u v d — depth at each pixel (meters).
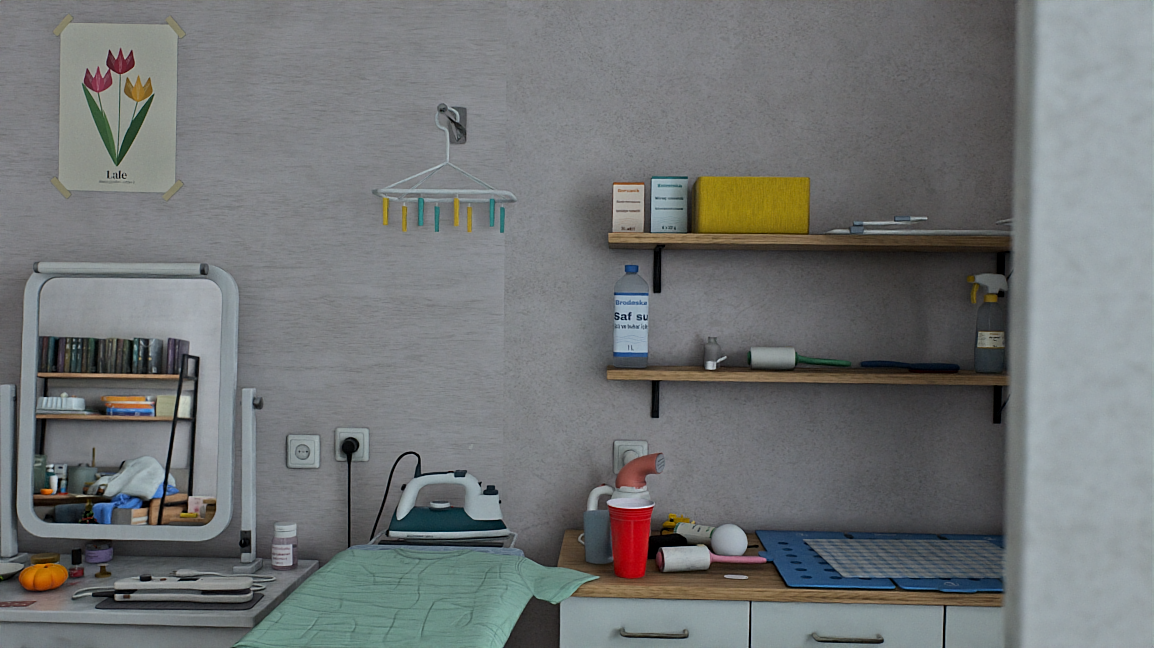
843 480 2.592
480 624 1.775
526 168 2.601
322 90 2.616
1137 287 0.479
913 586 2.086
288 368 2.641
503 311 2.614
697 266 2.591
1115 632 0.484
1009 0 2.539
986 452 2.575
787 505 2.599
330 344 2.635
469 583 2.054
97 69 2.637
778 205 2.340
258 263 2.636
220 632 2.185
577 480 2.619
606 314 2.604
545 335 2.612
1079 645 0.484
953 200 2.560
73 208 2.652
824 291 2.579
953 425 2.576
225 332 2.503
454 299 2.618
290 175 2.626
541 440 2.620
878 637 2.083
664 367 2.529
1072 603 0.483
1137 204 0.478
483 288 2.615
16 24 2.644
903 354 2.576
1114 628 0.484
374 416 2.636
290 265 2.633
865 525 2.593
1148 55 0.475
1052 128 0.477
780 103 2.570
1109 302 0.479
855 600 2.081
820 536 2.525
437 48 2.601
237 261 2.639
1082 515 0.482
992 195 2.555
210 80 2.627
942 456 2.580
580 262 2.602
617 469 2.603
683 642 2.113
